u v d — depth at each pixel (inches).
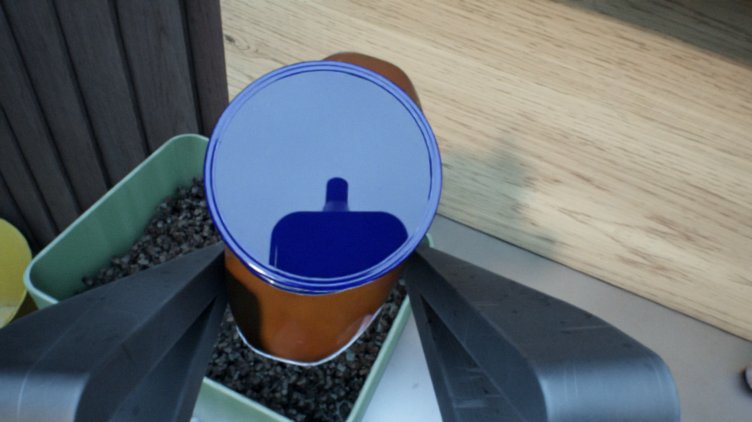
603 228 18.80
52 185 37.97
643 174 16.82
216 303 4.94
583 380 2.88
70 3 25.05
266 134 3.59
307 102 3.64
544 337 3.28
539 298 3.93
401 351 17.38
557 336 3.29
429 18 16.23
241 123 3.58
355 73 3.69
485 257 20.45
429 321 4.91
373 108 3.67
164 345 3.70
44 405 2.55
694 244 17.74
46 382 2.62
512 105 17.04
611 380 2.90
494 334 3.41
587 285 20.22
